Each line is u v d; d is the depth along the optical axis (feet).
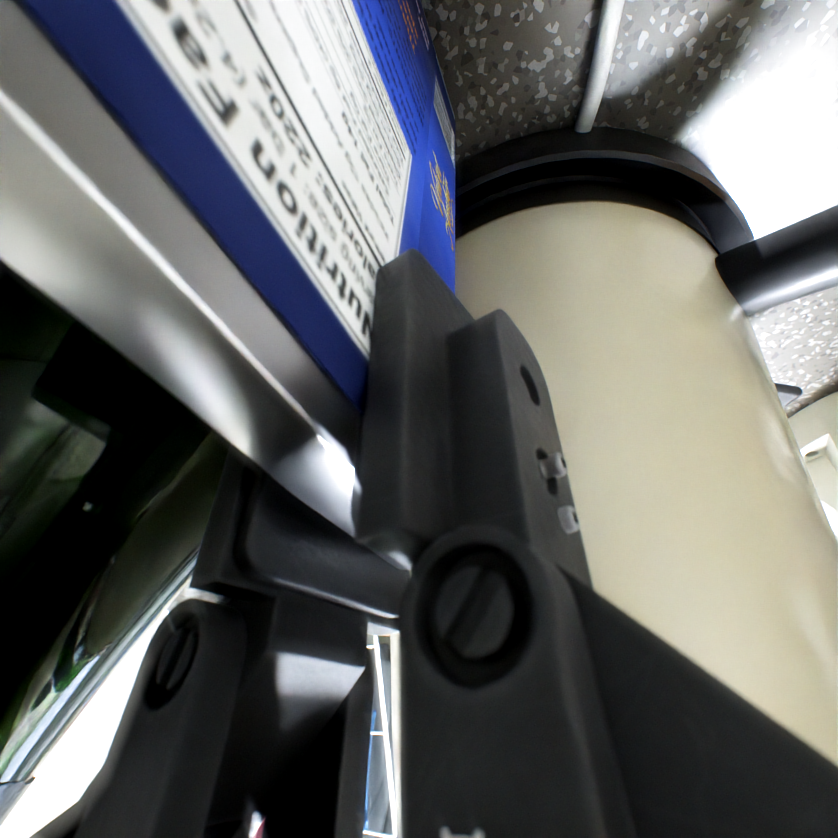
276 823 0.182
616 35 0.473
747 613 0.287
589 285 0.443
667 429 0.356
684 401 0.371
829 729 0.262
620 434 0.356
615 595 0.298
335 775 0.176
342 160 0.182
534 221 0.512
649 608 0.290
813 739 0.257
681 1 0.465
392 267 0.187
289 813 0.180
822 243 0.436
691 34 0.484
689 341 0.409
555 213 0.512
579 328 0.418
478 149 0.581
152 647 0.168
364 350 0.166
